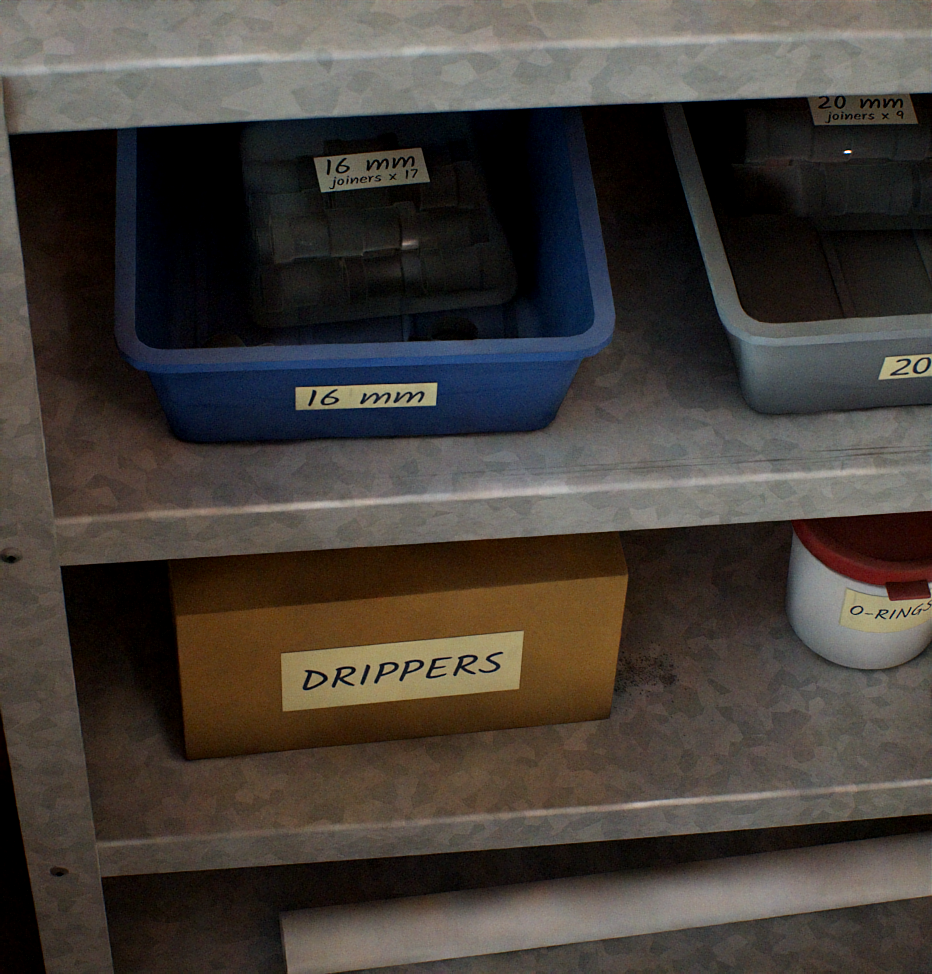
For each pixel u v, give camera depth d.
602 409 1.184
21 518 1.121
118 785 1.342
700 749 1.369
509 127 1.288
